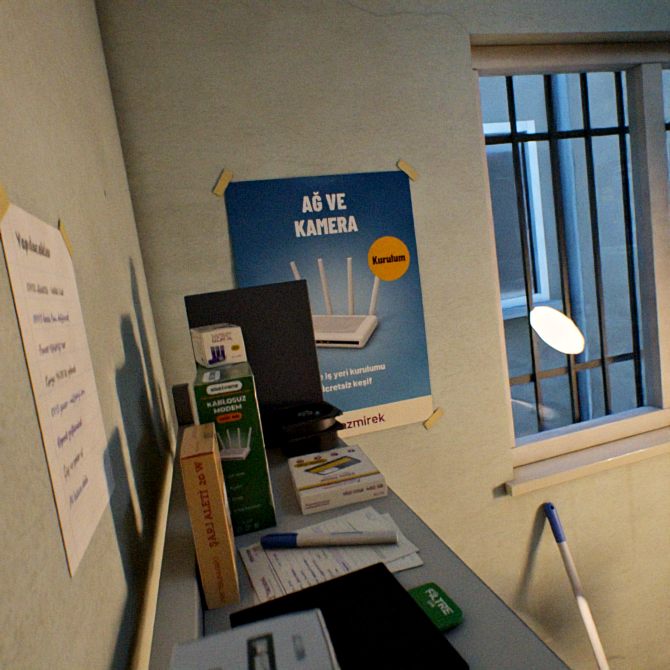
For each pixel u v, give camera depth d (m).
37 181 0.348
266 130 1.071
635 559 1.439
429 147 1.173
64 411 0.315
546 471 1.327
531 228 3.418
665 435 1.450
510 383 1.497
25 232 0.299
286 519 0.560
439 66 1.164
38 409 0.269
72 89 0.551
